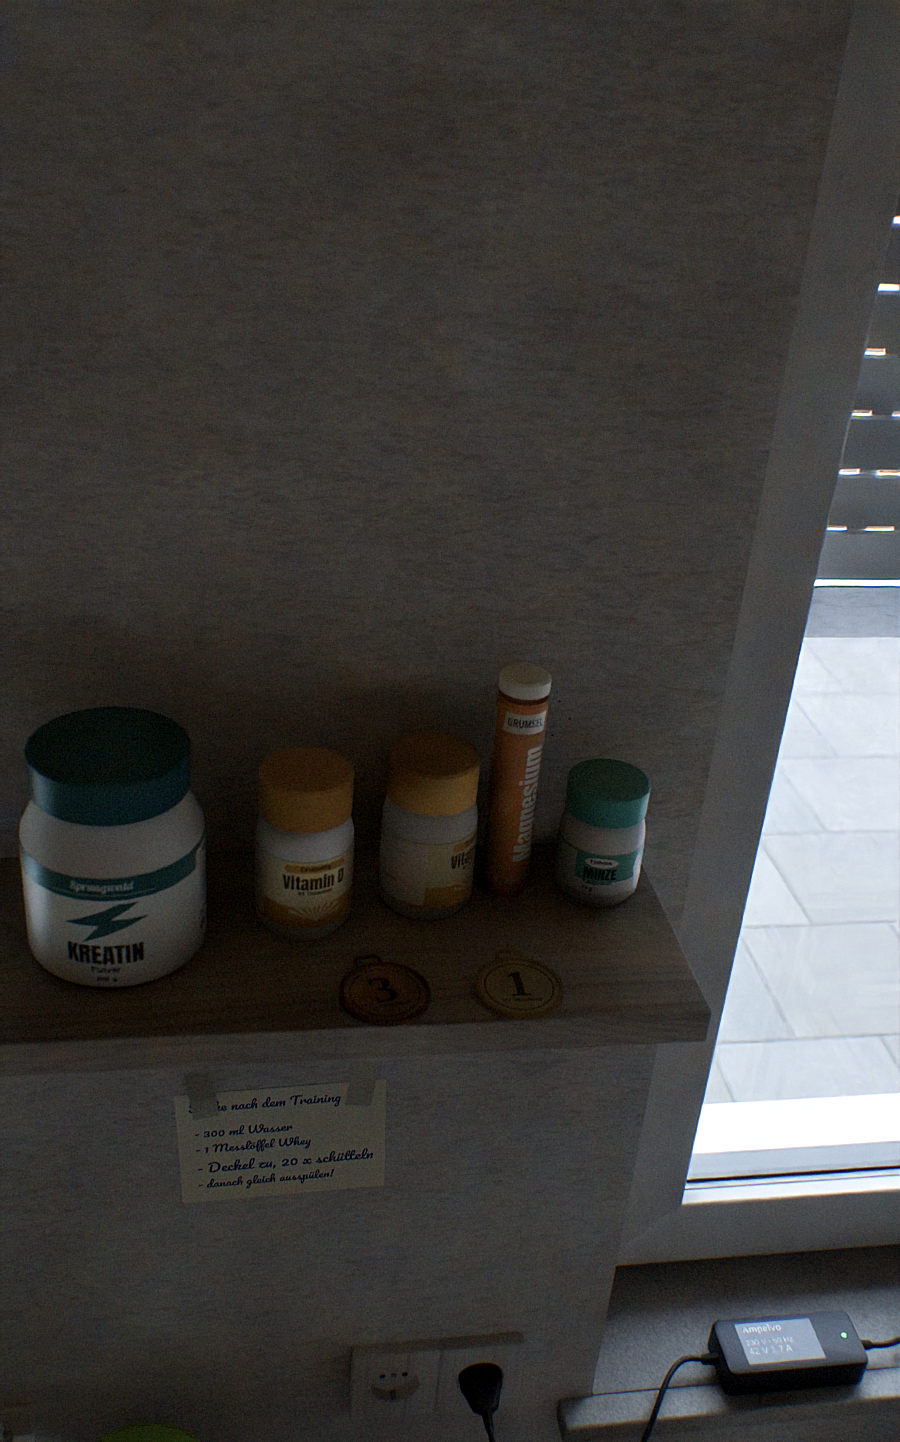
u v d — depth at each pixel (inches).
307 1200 40.75
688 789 35.45
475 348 29.09
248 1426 45.49
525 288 28.62
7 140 25.90
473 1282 43.60
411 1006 29.56
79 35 25.23
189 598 30.92
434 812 30.79
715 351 29.87
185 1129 38.63
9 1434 43.34
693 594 32.70
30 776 27.97
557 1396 47.09
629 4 26.28
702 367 30.00
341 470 29.97
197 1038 28.52
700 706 34.27
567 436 30.33
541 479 30.73
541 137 27.22
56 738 28.67
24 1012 28.75
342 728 33.11
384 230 27.66
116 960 29.01
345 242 27.67
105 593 30.58
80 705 31.83
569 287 28.74
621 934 32.42
